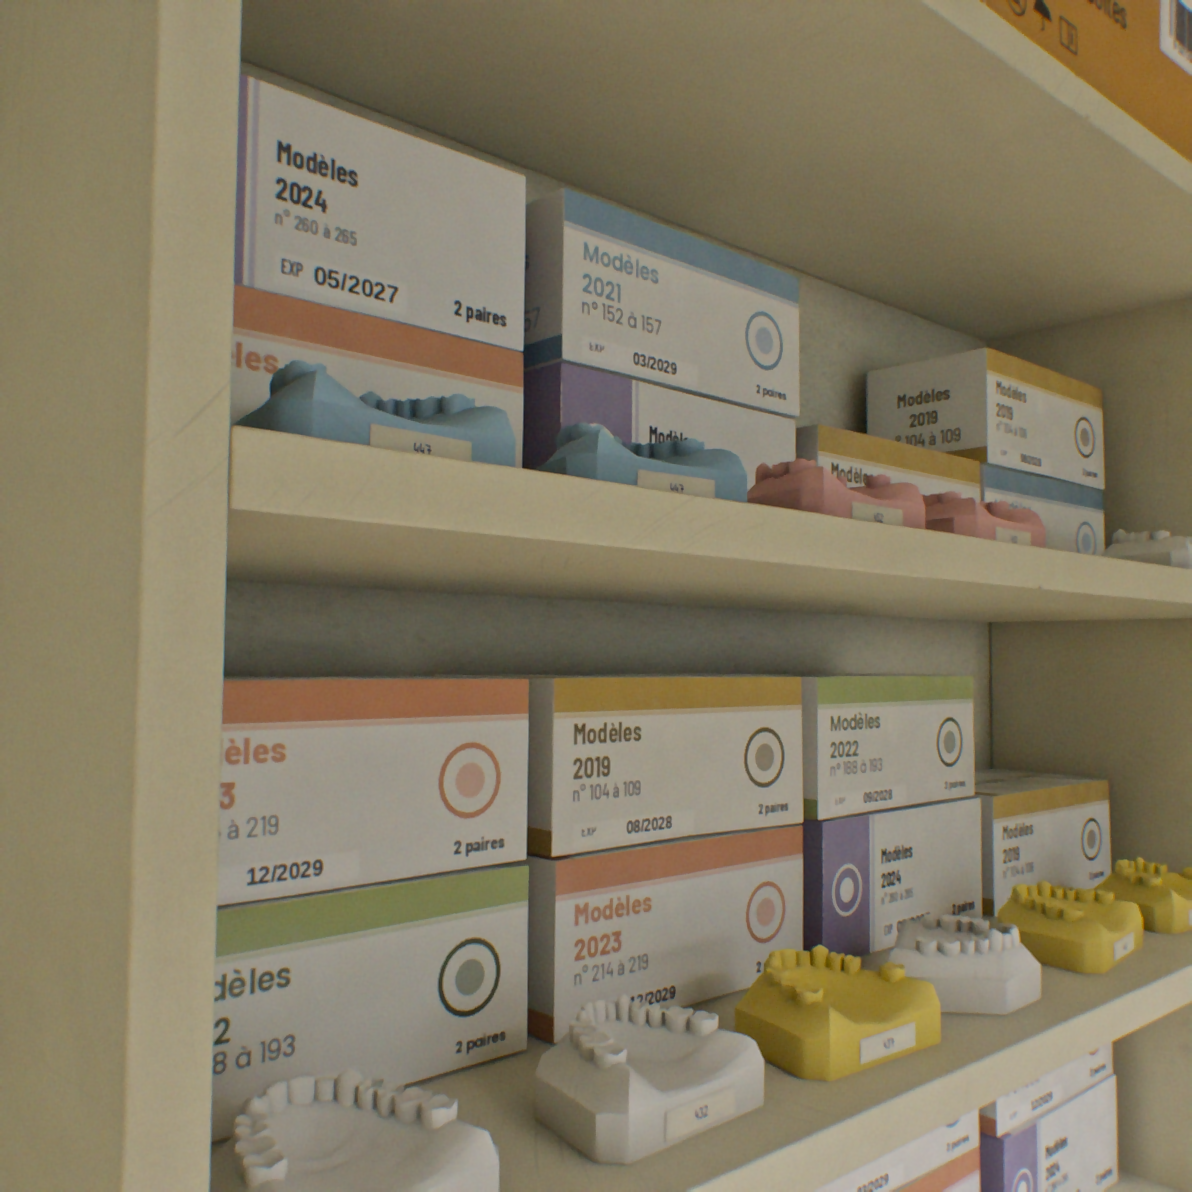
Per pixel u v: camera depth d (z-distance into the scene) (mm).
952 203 626
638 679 489
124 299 241
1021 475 725
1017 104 515
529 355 478
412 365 415
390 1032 398
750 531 355
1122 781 804
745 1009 448
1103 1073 768
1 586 299
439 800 419
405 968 403
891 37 460
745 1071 381
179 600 233
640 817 488
